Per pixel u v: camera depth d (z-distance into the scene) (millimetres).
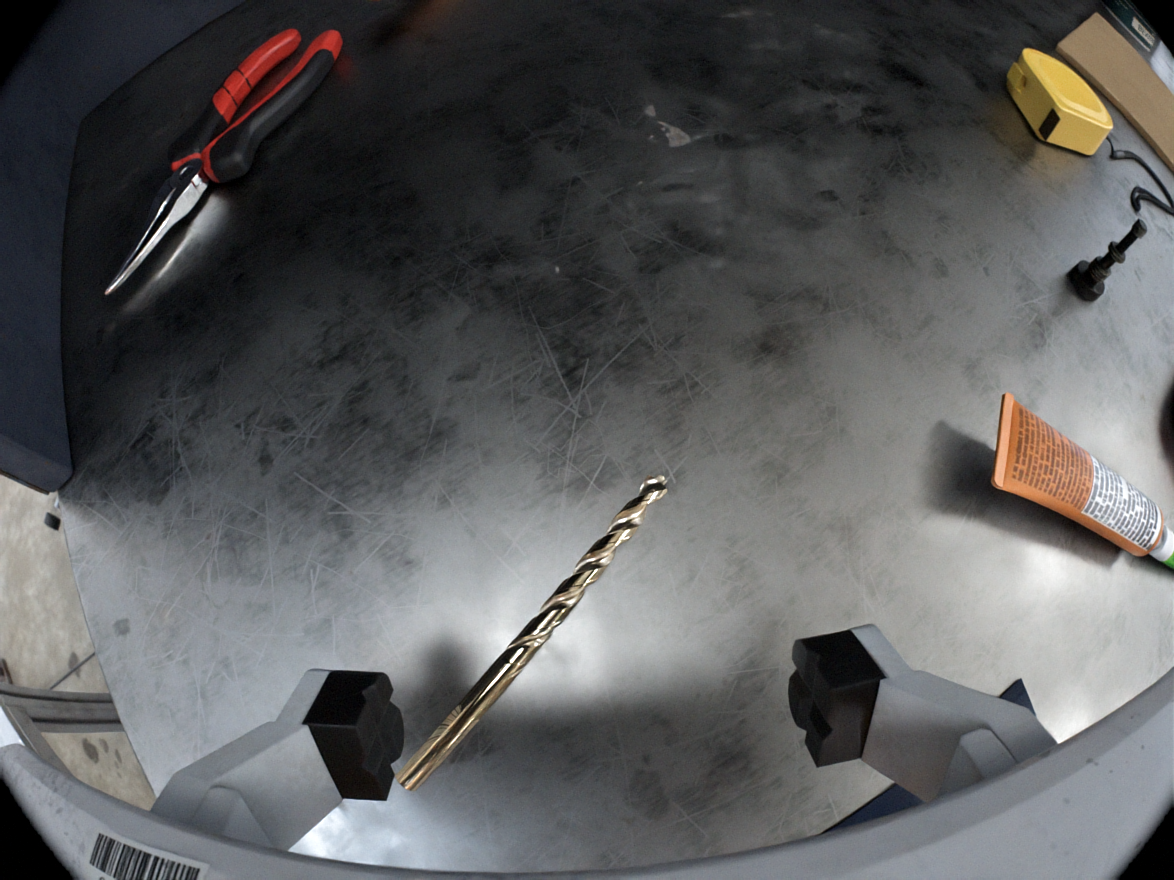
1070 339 163
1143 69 263
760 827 118
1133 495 124
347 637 136
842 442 152
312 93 205
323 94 207
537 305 167
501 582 141
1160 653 122
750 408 155
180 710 126
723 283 169
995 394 156
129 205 193
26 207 154
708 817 120
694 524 145
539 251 173
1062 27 263
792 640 135
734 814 120
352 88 207
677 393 157
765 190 182
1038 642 130
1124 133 216
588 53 209
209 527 145
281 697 130
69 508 146
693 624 137
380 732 86
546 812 121
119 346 167
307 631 136
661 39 213
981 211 182
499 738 128
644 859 116
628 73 204
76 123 222
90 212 195
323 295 170
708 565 141
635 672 133
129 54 222
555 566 142
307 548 144
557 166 186
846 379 158
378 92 205
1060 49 236
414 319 166
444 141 192
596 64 206
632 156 187
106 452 153
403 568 142
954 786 57
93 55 198
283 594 139
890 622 135
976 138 197
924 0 243
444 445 153
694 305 166
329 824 118
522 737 128
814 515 145
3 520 1002
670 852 117
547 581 141
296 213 183
